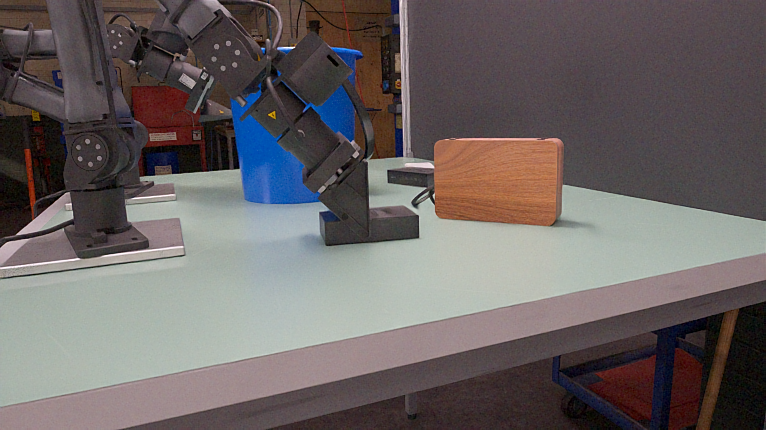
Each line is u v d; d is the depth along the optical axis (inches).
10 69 40.24
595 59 37.72
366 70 311.85
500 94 48.75
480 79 51.52
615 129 36.71
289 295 19.29
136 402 13.55
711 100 29.99
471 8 51.67
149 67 40.01
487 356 18.10
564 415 73.18
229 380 14.40
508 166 28.84
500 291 18.97
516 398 77.86
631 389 68.86
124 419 13.51
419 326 16.41
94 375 13.78
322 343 15.28
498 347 18.22
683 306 21.53
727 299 22.54
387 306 17.92
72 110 24.54
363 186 25.49
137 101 266.14
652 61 33.35
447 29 56.29
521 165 28.50
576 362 87.86
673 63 31.99
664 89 32.77
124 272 22.72
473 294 18.77
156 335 16.17
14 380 13.62
